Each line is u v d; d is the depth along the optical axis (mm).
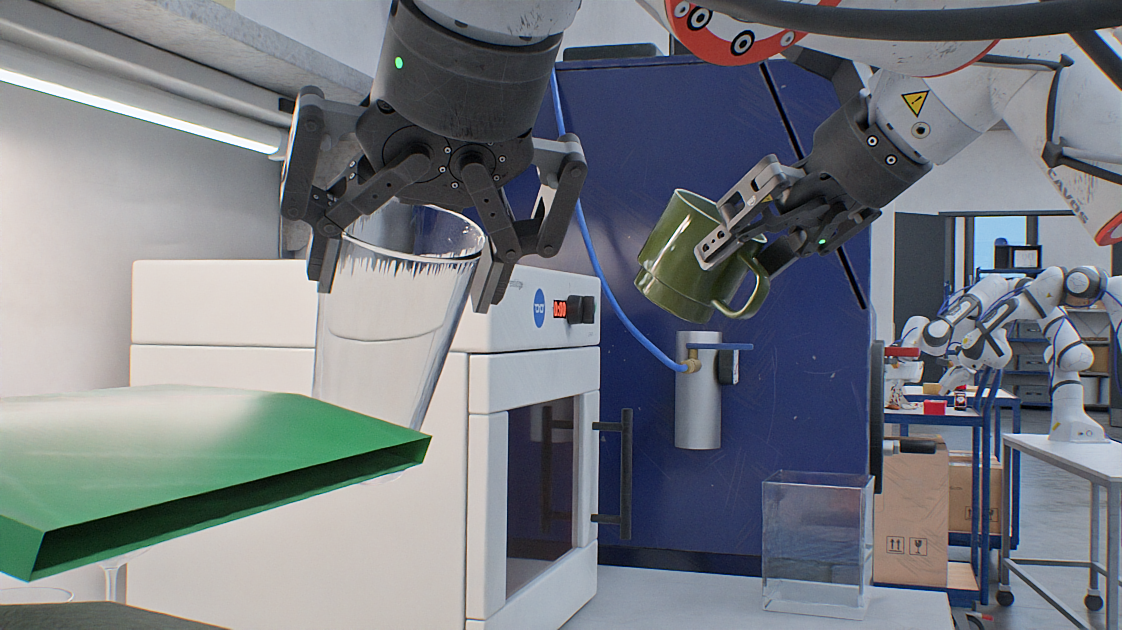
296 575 940
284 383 945
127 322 1056
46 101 951
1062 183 686
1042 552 5782
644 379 1427
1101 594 4894
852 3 379
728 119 1399
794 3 234
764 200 778
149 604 981
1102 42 319
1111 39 681
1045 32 193
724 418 1398
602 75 1445
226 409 131
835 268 1360
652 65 1429
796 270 1374
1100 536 6248
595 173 1447
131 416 117
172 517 101
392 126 500
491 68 459
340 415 144
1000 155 13524
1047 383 15796
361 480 130
